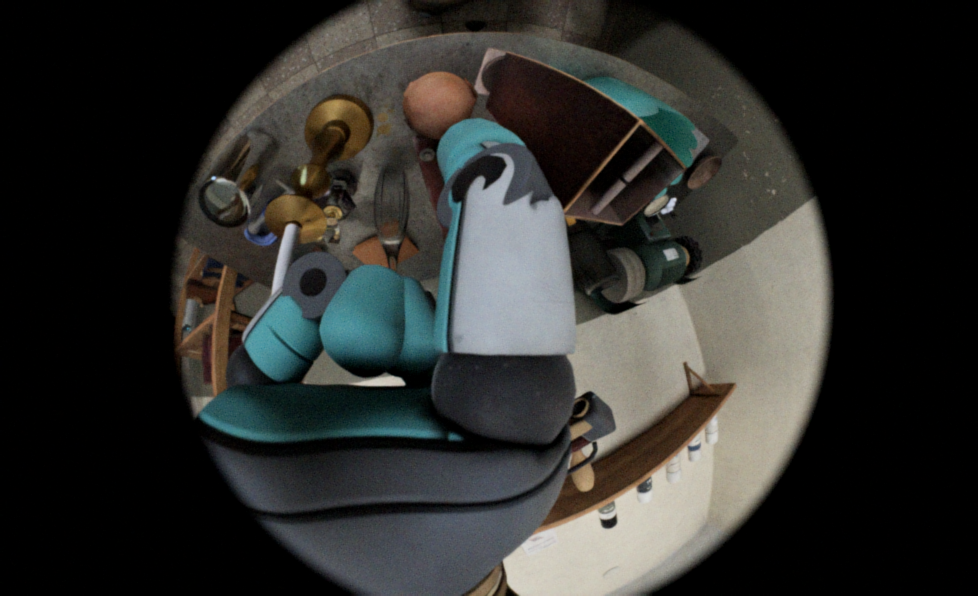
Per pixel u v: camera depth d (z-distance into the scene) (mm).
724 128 170
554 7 213
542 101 78
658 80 125
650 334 569
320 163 102
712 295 473
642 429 469
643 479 280
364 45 232
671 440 347
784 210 142
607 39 313
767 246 230
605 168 114
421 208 315
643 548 270
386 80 107
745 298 338
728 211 332
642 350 551
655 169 82
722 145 222
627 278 382
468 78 135
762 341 276
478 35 86
